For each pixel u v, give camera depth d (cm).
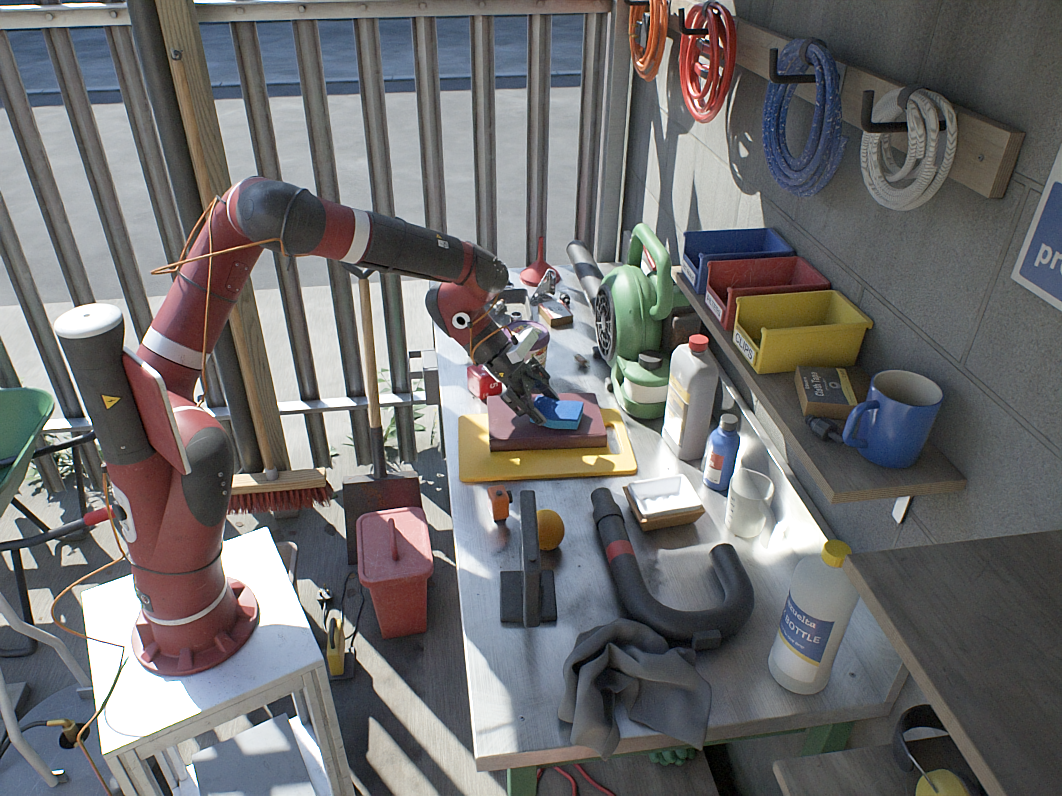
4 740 189.4
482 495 143.3
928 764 86.9
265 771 160.3
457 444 156.2
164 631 122.2
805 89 116.1
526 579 107.5
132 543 114.1
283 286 233.0
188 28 175.8
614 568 123.7
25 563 242.6
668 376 158.2
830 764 87.0
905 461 90.1
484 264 136.2
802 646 103.1
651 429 160.4
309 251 118.0
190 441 114.8
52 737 181.9
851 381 107.0
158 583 116.6
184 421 117.0
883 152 91.2
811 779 85.6
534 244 236.1
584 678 103.8
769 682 109.7
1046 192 74.7
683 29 137.7
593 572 127.3
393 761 188.1
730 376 159.2
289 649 127.2
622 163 219.4
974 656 59.5
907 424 87.0
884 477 89.7
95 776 174.8
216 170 194.4
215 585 123.0
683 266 134.2
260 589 138.0
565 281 219.4
